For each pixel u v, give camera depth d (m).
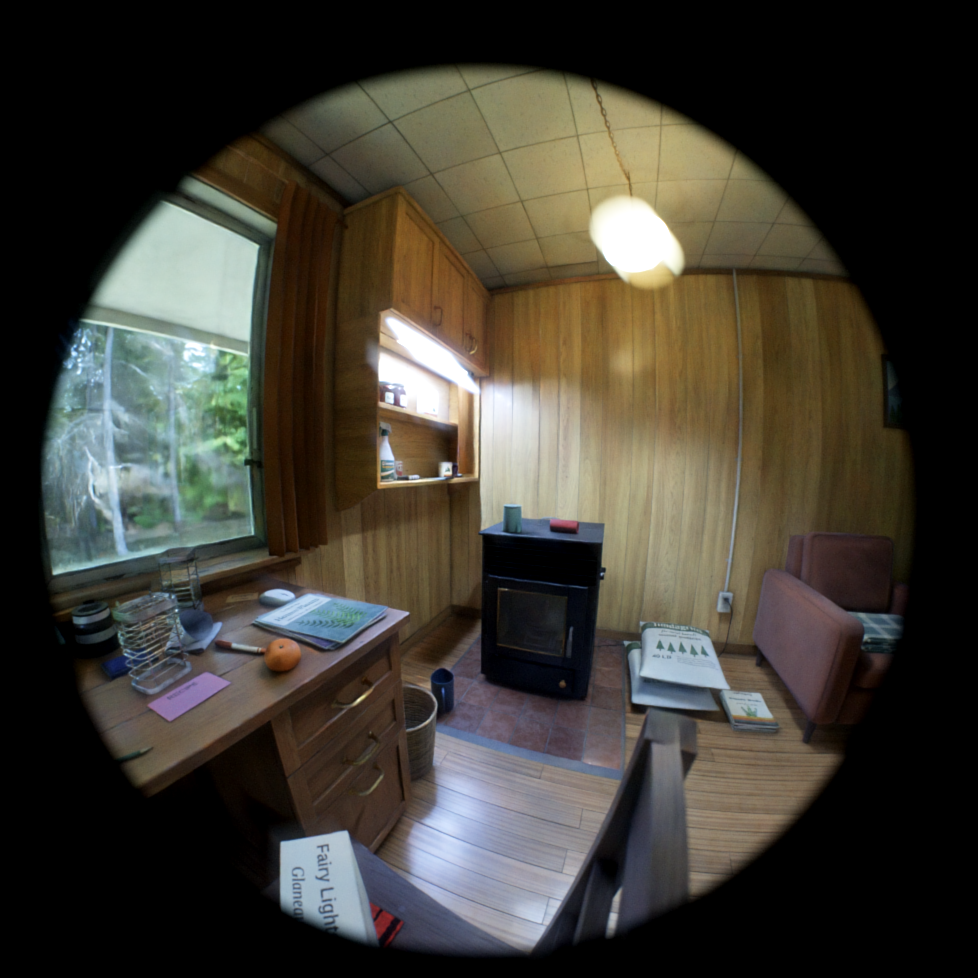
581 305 1.966
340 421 1.373
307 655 0.630
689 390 1.795
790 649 1.257
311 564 1.319
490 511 2.365
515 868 0.754
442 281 1.552
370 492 1.350
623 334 1.896
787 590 1.373
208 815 0.785
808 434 1.553
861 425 1.410
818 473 1.552
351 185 1.154
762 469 1.684
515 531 1.561
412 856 0.785
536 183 1.177
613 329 1.914
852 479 1.468
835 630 0.954
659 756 0.169
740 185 0.965
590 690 1.599
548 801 0.990
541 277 1.972
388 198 1.171
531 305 2.085
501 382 2.227
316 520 1.215
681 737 0.182
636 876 0.120
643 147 0.906
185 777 0.773
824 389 1.480
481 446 2.336
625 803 0.192
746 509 1.744
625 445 1.976
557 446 2.139
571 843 0.824
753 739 1.133
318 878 0.280
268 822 0.598
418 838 0.848
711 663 1.372
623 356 1.914
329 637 0.682
